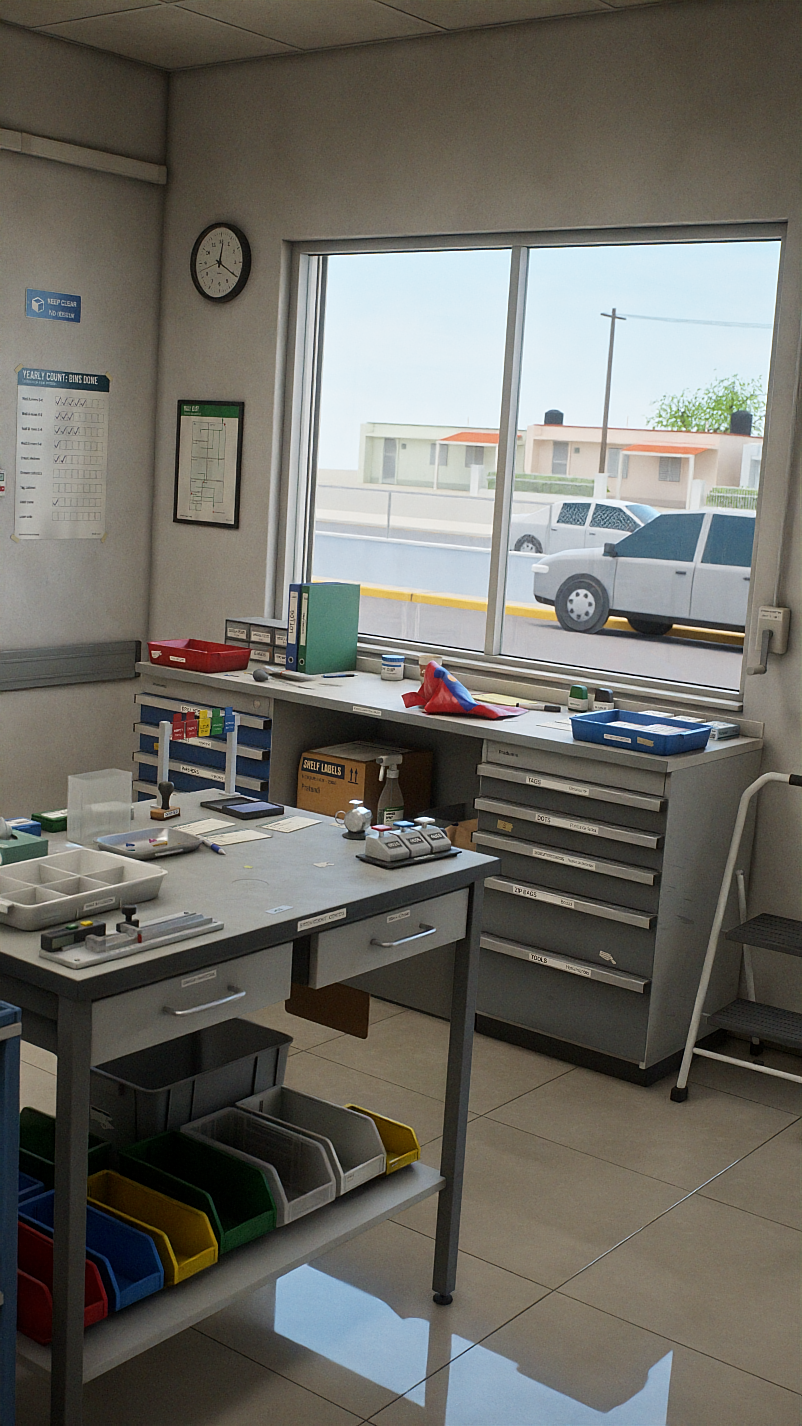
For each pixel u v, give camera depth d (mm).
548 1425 2781
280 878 2792
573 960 4372
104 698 6033
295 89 5457
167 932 2405
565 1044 4483
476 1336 3054
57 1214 2314
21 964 2285
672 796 4162
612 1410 2836
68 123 5496
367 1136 3080
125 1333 2507
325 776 5018
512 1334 3068
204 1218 2701
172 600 6063
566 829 4354
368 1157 3083
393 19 4937
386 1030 4647
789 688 4547
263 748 5027
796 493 4478
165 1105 2992
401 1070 4354
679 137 4592
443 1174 3124
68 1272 2314
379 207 5283
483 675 5203
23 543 5621
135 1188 2795
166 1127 3004
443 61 5071
